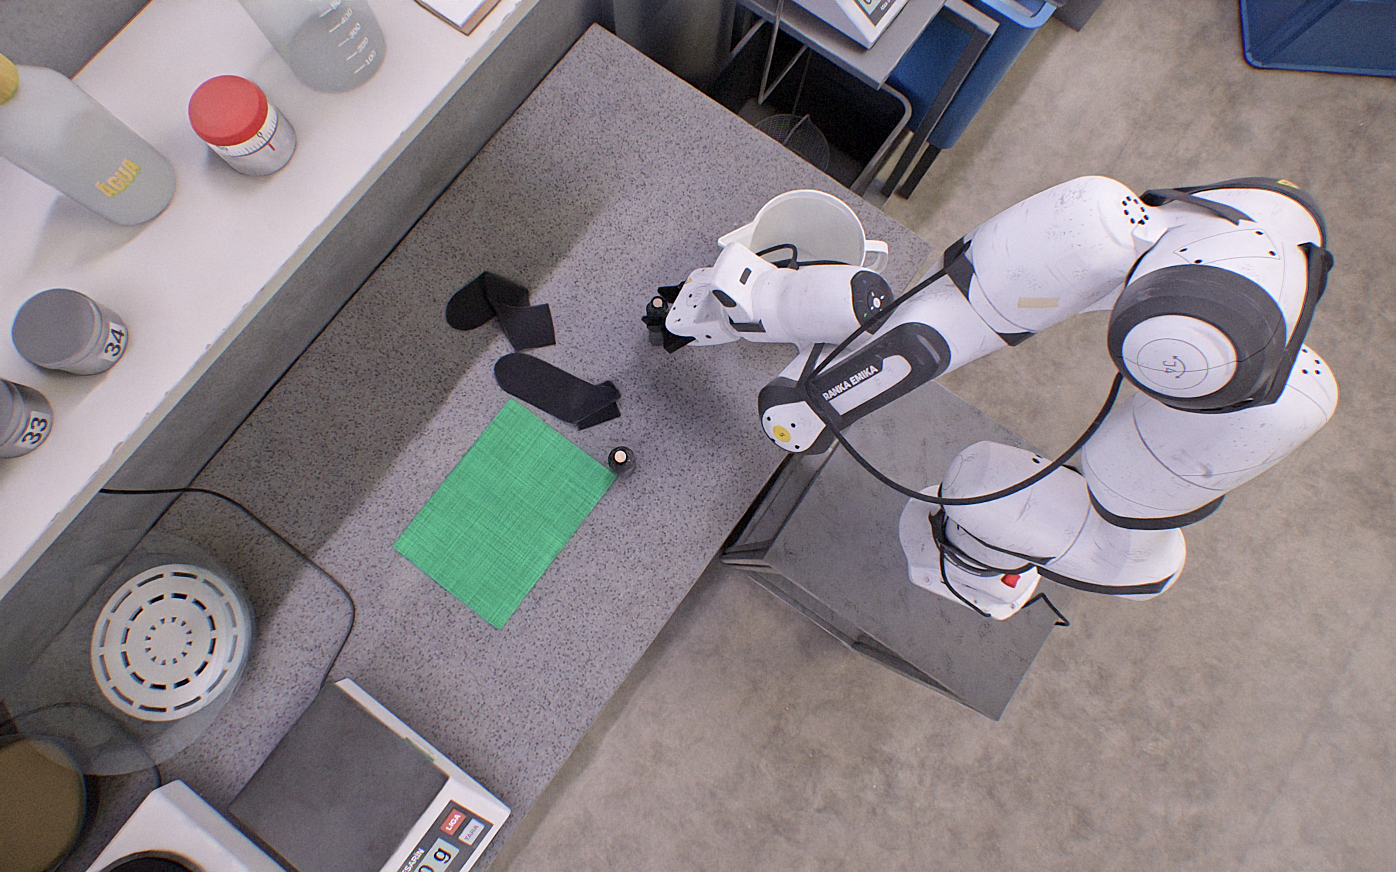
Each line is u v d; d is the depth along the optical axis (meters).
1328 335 2.120
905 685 1.920
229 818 1.034
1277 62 2.272
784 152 1.244
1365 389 2.090
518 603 1.095
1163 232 0.559
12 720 0.986
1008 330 0.653
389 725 1.008
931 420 1.169
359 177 0.642
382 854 0.946
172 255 0.626
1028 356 2.097
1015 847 1.847
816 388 0.769
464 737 1.059
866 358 0.717
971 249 0.650
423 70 0.662
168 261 0.624
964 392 2.074
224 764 1.048
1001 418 2.061
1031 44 2.293
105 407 0.599
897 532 1.135
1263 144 2.236
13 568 0.577
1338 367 2.102
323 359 1.165
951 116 1.764
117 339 0.597
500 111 1.273
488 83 1.193
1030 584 1.063
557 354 1.171
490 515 1.119
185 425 1.081
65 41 0.636
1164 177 2.211
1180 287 0.495
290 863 1.024
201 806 1.008
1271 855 1.850
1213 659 1.941
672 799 1.859
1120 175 2.210
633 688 1.910
